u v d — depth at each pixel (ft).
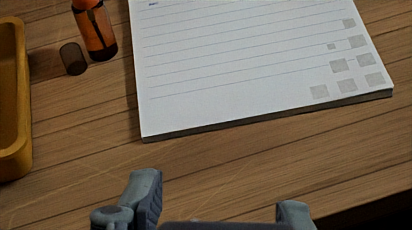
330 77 1.770
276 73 1.808
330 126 1.695
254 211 1.557
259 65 1.837
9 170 1.660
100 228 0.682
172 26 1.996
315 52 1.841
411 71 1.783
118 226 0.665
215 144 1.706
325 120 1.710
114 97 1.867
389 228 3.421
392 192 1.541
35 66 1.999
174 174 1.660
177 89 1.818
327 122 1.705
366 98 1.727
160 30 1.991
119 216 0.685
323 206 1.541
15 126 1.826
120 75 1.924
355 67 1.779
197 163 1.673
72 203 1.643
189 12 2.029
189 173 1.656
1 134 1.813
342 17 1.921
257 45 1.892
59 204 1.646
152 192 0.773
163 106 1.783
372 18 1.941
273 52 1.864
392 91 1.726
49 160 1.745
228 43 1.914
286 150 1.663
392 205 1.581
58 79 1.947
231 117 1.724
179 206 1.594
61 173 1.711
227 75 1.828
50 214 1.629
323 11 1.949
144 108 1.787
